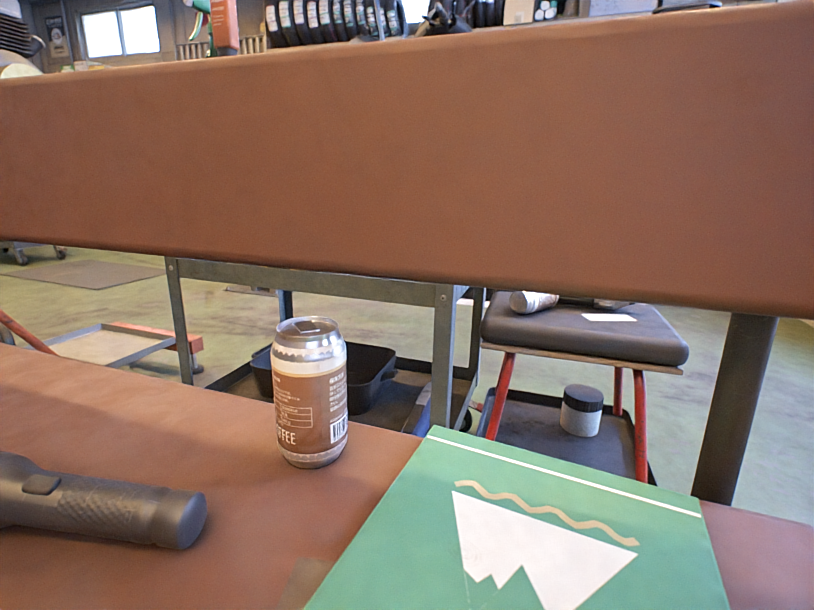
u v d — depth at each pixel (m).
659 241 0.252
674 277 0.253
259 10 3.990
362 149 0.303
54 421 0.360
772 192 0.229
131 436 0.341
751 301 0.243
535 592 0.204
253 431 0.351
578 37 0.244
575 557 0.224
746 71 0.222
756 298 0.242
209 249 0.370
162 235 0.385
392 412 0.956
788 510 0.866
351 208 0.316
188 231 0.374
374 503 0.275
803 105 0.217
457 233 0.292
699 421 1.185
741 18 0.219
